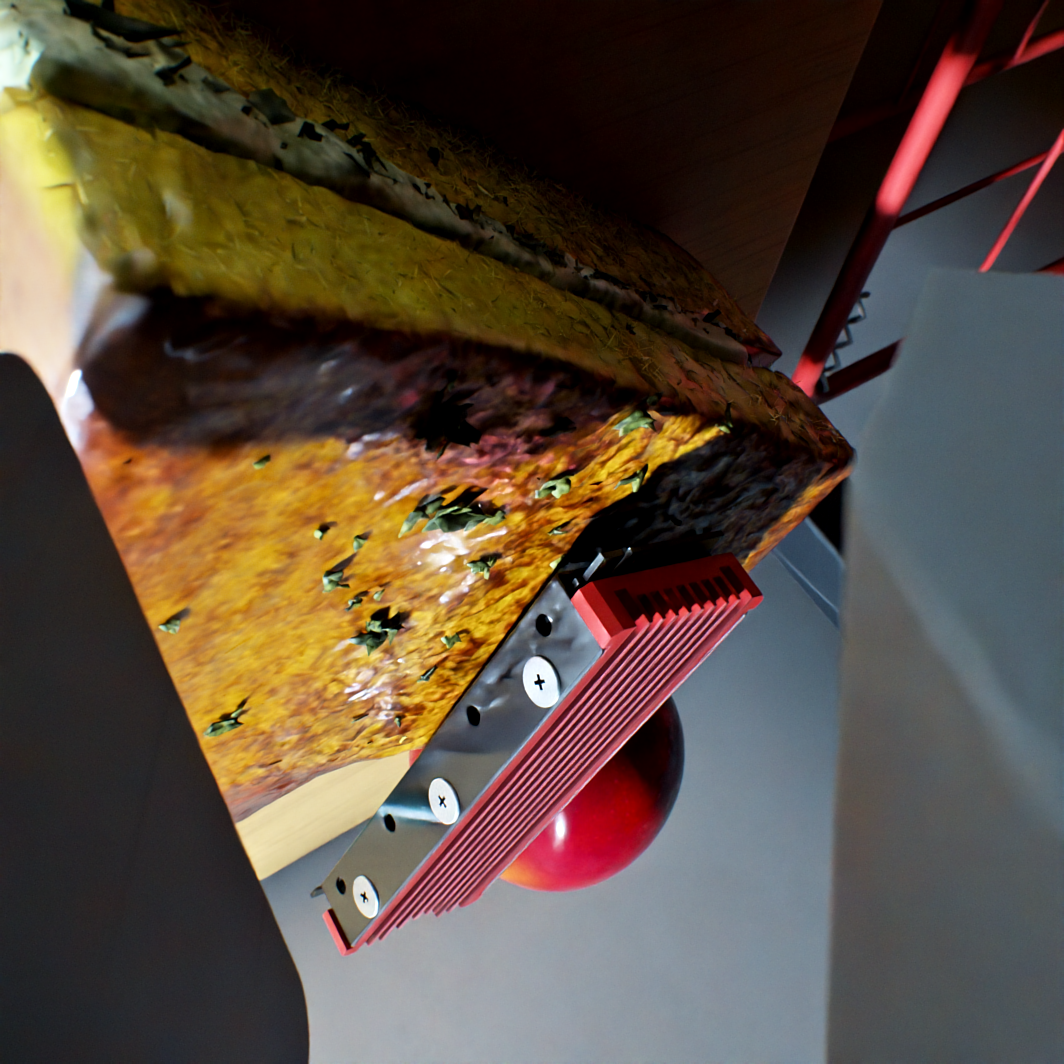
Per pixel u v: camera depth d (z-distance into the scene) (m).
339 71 0.127
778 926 0.354
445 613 0.133
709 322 0.155
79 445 0.078
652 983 0.342
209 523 0.092
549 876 0.256
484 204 0.127
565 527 0.134
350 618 0.121
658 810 0.255
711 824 0.368
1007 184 0.537
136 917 0.063
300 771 0.145
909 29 0.589
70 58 0.080
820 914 0.357
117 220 0.072
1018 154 0.548
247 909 0.083
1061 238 0.522
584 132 0.161
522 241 0.120
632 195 0.178
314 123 0.101
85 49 0.081
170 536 0.090
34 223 0.074
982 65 0.515
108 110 0.083
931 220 0.519
